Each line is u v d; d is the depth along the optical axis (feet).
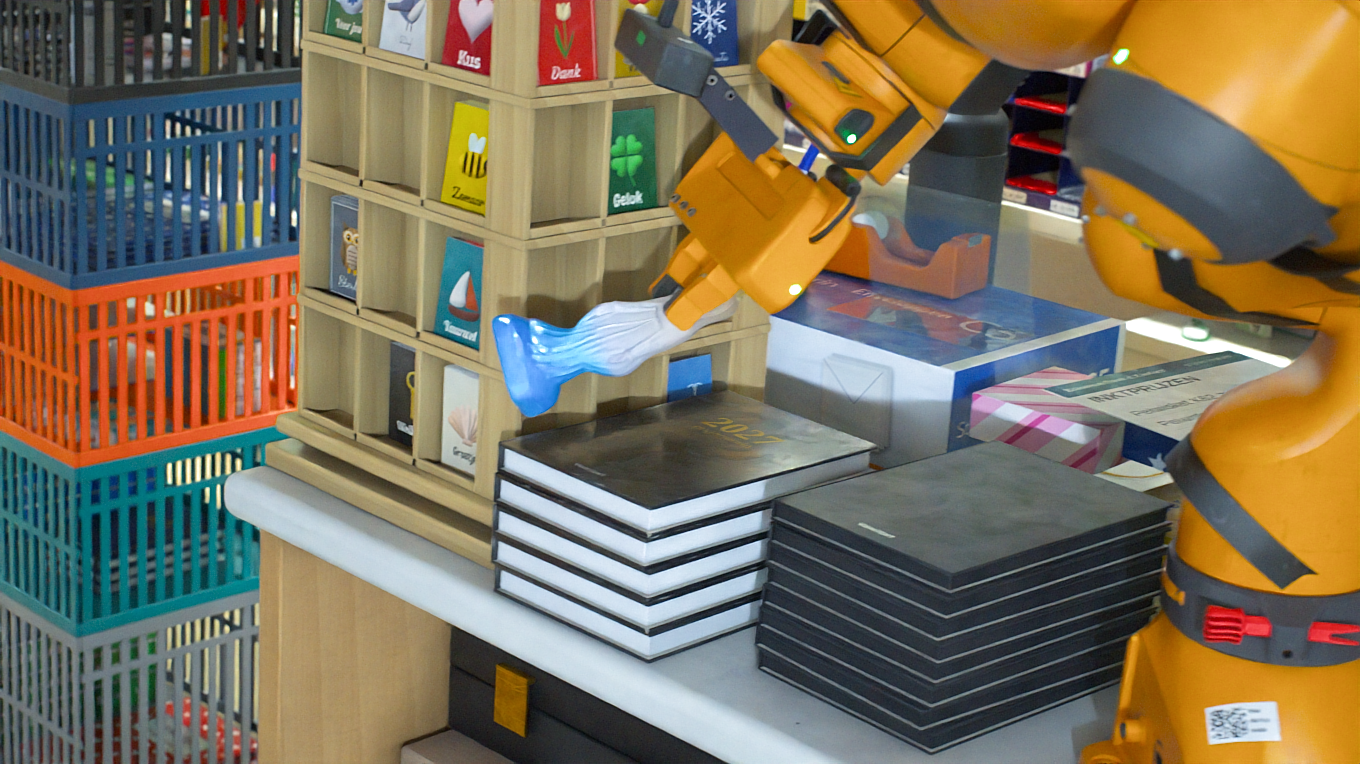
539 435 5.160
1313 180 3.104
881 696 4.612
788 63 4.501
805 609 4.765
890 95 4.601
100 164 9.795
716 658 4.924
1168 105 3.042
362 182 5.485
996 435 5.767
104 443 10.158
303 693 6.024
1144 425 5.375
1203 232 3.085
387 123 5.486
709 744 4.709
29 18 9.723
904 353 6.010
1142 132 3.056
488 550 5.292
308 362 5.791
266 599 5.935
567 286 5.381
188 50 10.868
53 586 10.389
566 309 5.397
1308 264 3.515
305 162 5.631
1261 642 4.203
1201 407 5.533
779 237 4.452
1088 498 4.890
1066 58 3.529
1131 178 3.079
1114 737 4.566
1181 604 4.316
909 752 4.558
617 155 5.331
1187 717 4.207
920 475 4.960
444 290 5.407
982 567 4.511
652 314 4.777
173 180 10.069
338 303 5.631
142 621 10.537
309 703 6.047
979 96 4.358
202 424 10.737
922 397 5.977
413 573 5.321
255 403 10.950
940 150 7.040
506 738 6.201
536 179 5.248
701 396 5.508
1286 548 4.196
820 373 6.197
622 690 4.868
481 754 6.241
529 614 5.091
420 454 5.518
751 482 4.975
